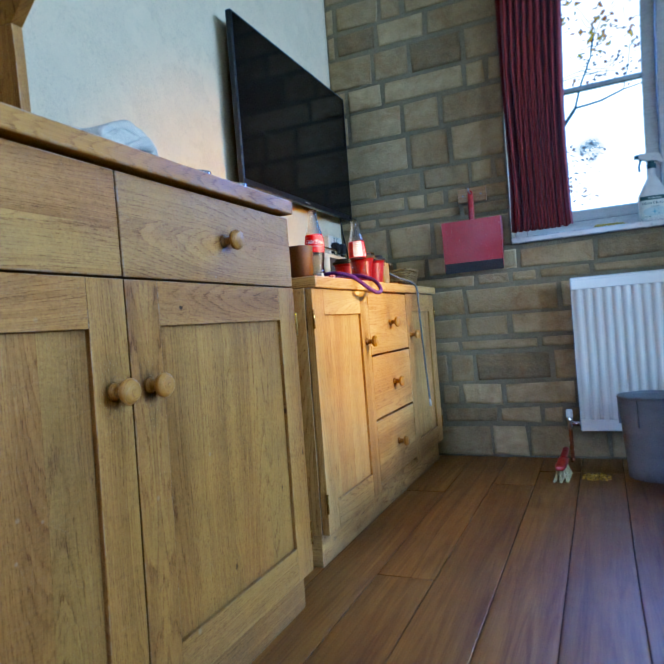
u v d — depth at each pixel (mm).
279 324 1319
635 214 2566
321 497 1597
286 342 1336
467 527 1826
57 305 785
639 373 2367
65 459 790
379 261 2202
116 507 853
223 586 1082
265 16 2396
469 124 2689
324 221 2778
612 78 2616
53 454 774
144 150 964
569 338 2555
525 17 2508
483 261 2600
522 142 2509
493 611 1310
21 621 723
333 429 1674
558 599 1345
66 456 792
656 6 2521
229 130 2098
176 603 955
